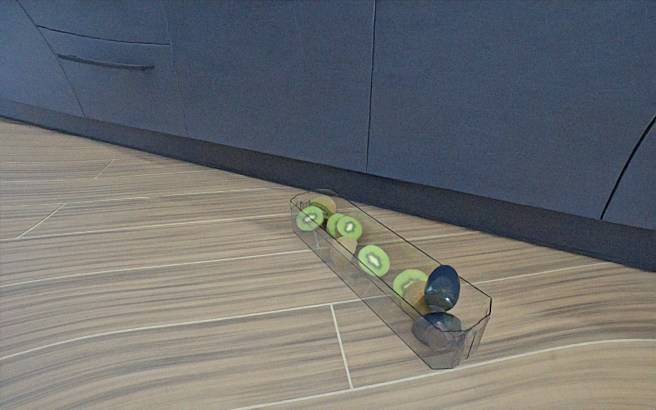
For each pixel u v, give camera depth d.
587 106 0.537
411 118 0.670
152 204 0.843
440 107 0.638
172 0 0.796
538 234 0.708
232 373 0.445
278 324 0.520
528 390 0.429
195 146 1.049
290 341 0.493
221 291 0.580
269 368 0.453
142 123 1.037
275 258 0.662
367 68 0.666
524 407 0.410
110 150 1.182
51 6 0.978
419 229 0.763
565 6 0.500
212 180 0.973
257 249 0.687
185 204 0.846
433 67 0.614
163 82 0.923
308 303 0.559
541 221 0.694
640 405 0.432
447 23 0.573
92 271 0.616
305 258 0.664
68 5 0.950
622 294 0.588
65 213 0.797
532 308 0.555
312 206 0.734
